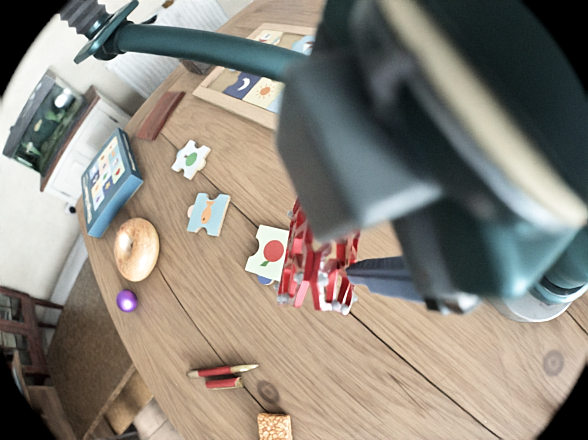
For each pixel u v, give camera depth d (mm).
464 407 245
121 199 548
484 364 255
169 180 529
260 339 366
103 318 927
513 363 239
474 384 251
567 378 192
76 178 1201
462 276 51
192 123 561
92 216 547
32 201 1256
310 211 65
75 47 968
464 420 239
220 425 343
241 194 450
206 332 398
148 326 443
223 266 421
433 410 259
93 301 981
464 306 68
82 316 992
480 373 253
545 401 197
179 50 165
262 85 502
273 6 637
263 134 474
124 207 568
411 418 266
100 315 939
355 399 299
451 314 291
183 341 408
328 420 300
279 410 325
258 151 465
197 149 515
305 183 59
